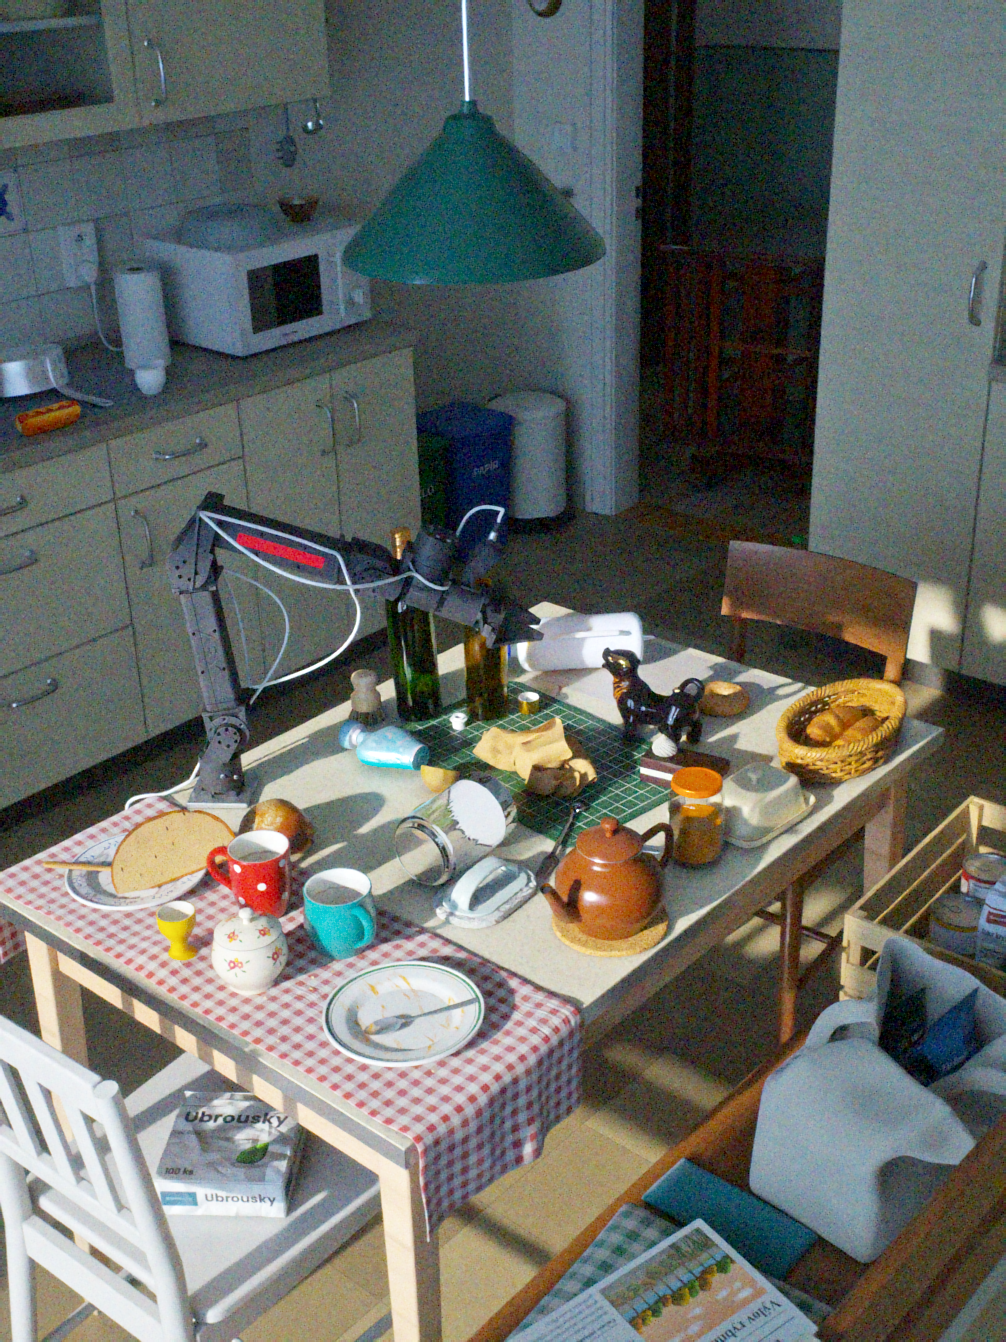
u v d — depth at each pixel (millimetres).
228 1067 2064
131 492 3769
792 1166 2036
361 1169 2169
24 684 3690
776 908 3463
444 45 4939
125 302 3963
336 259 4160
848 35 3800
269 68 4051
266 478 4069
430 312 5195
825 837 2463
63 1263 2101
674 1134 2870
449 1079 1862
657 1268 1935
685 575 5064
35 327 4134
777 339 5404
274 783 2477
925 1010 2226
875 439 4108
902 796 2599
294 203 4259
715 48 6790
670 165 6839
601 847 2045
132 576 3836
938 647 4196
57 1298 2601
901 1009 2165
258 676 4230
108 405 3753
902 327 3956
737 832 2277
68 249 4107
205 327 4113
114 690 3887
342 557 2278
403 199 1980
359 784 2465
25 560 3604
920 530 4113
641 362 7058
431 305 5190
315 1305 2565
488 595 2317
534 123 5204
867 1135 1950
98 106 3728
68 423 3623
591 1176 2787
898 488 4113
